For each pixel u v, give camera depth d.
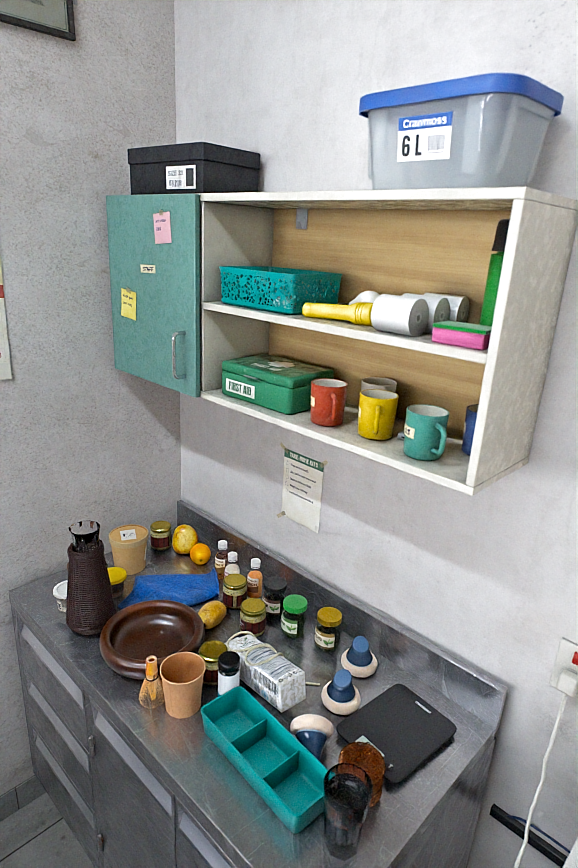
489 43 0.994
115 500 1.821
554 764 1.195
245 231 1.374
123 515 1.859
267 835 0.985
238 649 1.311
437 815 1.082
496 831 1.338
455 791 1.131
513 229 0.804
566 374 1.017
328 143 1.274
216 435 1.797
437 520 1.276
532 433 1.071
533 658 1.178
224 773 1.094
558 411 1.040
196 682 1.190
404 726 1.201
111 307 1.633
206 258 1.313
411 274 1.188
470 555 1.234
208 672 1.284
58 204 1.452
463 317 1.096
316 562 1.589
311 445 1.508
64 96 1.394
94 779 1.412
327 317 1.144
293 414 1.269
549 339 1.003
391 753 1.136
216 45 1.452
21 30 1.292
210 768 1.103
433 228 1.132
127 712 1.220
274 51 1.327
